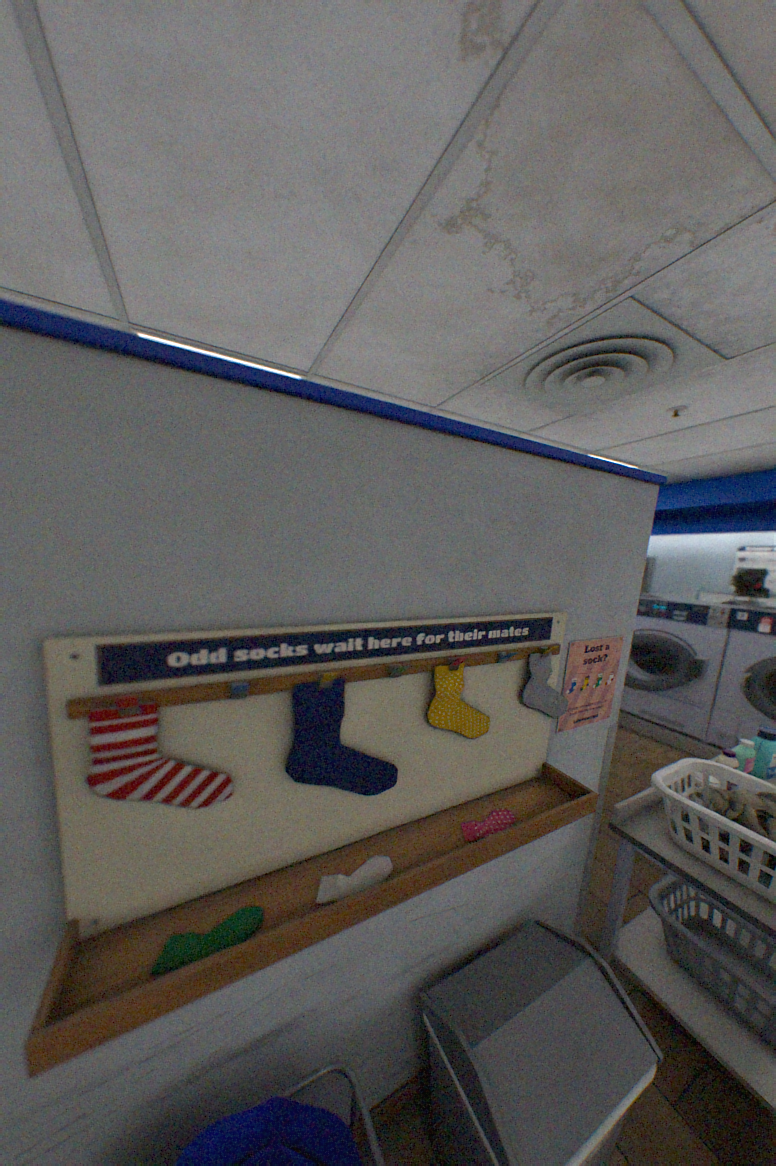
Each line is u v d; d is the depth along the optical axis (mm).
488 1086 656
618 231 796
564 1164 612
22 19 508
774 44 506
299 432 550
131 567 482
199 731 538
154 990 427
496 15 489
